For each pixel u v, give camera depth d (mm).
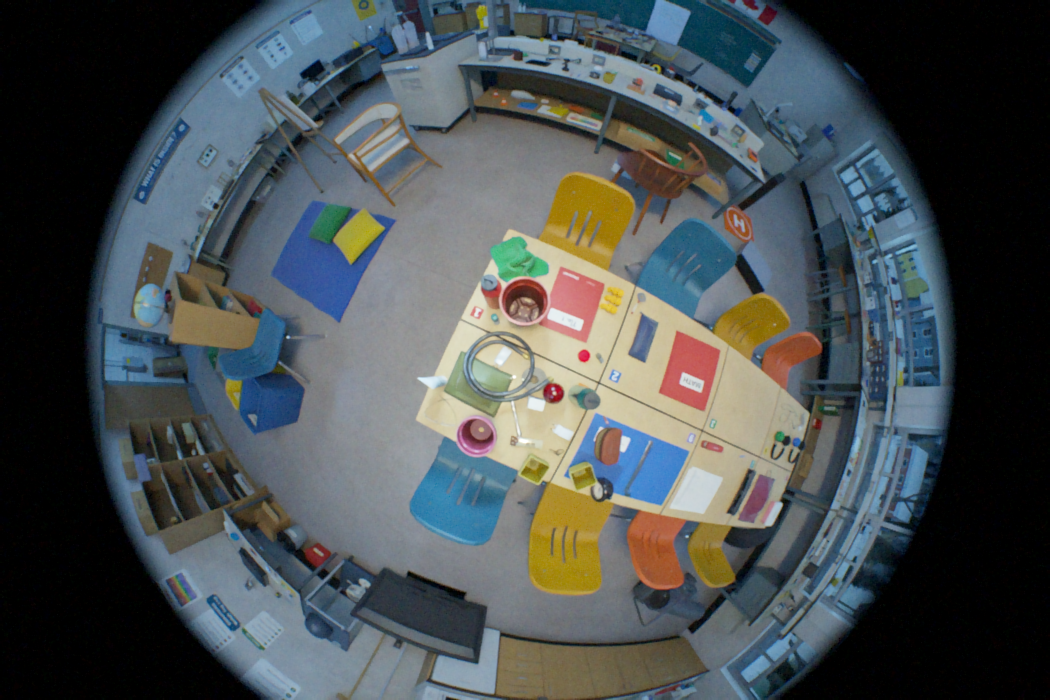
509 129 1817
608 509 1086
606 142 1802
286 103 644
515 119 1835
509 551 1481
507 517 1512
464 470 1128
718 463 864
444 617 1071
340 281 1672
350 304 1658
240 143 943
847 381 878
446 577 1446
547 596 1423
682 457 870
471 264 1675
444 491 981
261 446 1535
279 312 1663
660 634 1281
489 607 1407
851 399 927
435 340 1628
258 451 1528
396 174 1774
